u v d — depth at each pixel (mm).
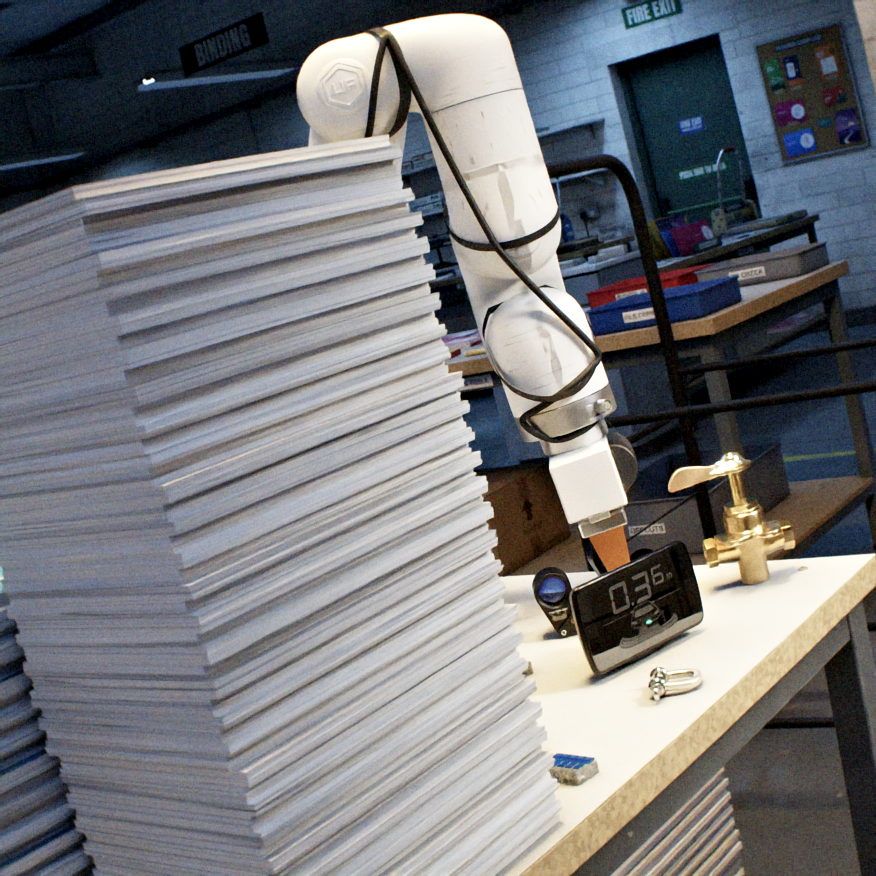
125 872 638
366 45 1034
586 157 2783
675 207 9807
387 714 638
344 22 10930
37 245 557
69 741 633
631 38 9482
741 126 9168
